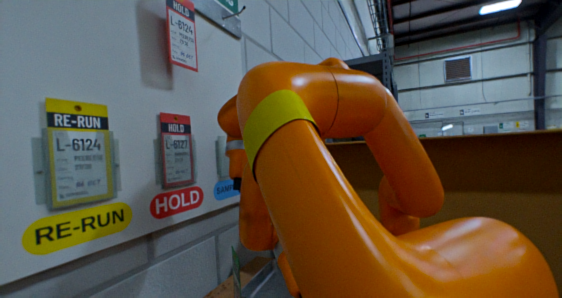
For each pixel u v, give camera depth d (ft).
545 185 2.376
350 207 0.455
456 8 39.804
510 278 0.462
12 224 1.102
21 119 1.141
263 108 0.645
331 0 6.854
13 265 1.100
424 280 0.397
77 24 1.355
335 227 0.443
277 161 0.570
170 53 1.734
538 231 2.411
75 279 1.351
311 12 5.223
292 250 0.512
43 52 1.221
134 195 1.604
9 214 1.095
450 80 47.368
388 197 1.691
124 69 1.576
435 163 2.746
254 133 0.651
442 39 47.937
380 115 0.933
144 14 1.715
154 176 1.737
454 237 0.519
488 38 45.021
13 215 1.106
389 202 1.721
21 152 1.137
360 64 5.902
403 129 1.407
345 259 0.418
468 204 2.636
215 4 2.338
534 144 2.397
